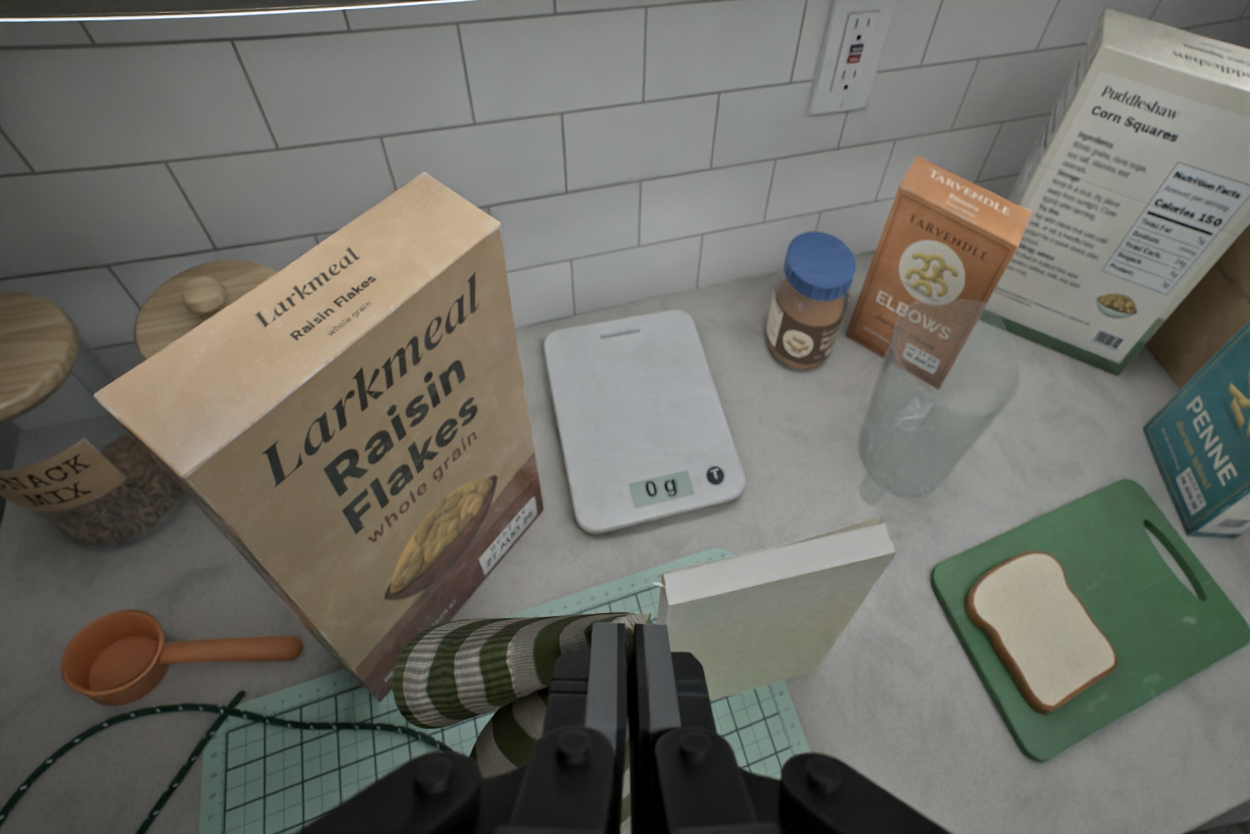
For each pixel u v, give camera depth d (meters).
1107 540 0.689
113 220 0.529
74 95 0.465
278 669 0.554
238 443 0.319
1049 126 0.696
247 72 0.487
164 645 0.526
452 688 0.159
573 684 0.125
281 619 0.574
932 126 0.762
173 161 0.512
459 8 0.504
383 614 0.492
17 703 0.526
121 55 0.457
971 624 0.627
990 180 0.867
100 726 0.518
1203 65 0.598
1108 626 0.641
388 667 0.533
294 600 0.402
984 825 0.551
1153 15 0.763
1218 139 0.616
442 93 0.544
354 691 0.549
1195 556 0.690
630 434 0.683
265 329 0.349
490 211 0.639
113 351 0.607
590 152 0.631
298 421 0.344
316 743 0.528
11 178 0.488
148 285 0.574
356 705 0.544
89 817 0.494
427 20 0.503
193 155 0.514
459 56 0.529
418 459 0.444
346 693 0.548
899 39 0.663
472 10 0.508
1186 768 0.592
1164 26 0.628
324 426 0.361
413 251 0.388
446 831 0.085
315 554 0.401
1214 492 0.683
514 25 0.527
